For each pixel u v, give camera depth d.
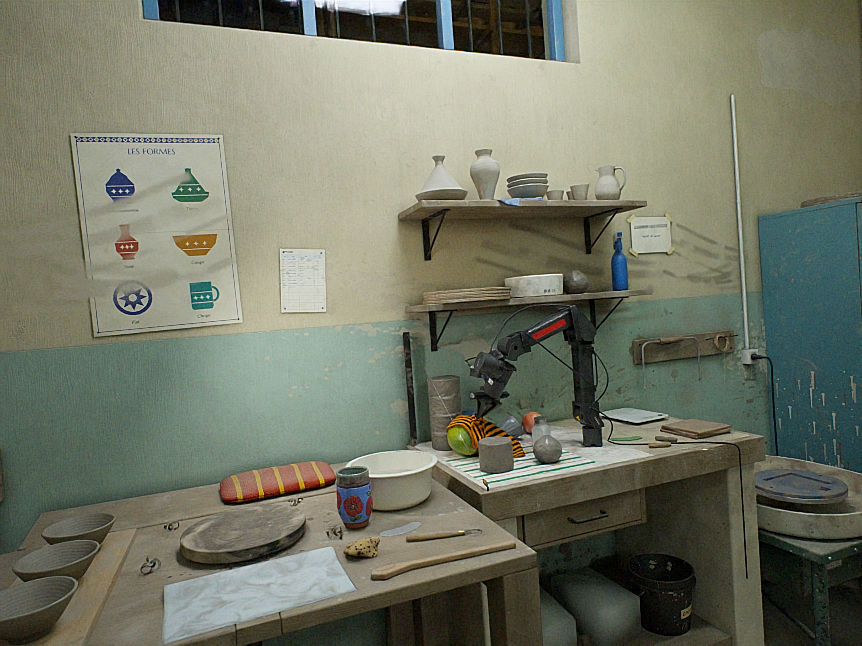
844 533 1.768
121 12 1.699
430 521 1.312
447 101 2.077
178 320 1.750
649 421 2.068
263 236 1.844
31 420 1.613
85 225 1.661
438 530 1.256
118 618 0.974
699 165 2.507
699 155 2.507
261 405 1.838
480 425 1.750
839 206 2.289
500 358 1.690
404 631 1.920
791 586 1.885
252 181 1.832
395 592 1.009
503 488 1.467
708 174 2.525
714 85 2.539
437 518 1.327
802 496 1.919
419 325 2.030
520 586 1.099
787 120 2.703
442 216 1.879
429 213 1.917
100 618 0.978
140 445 1.712
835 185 2.823
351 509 1.278
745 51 2.607
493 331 2.138
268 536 1.201
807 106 2.752
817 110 2.777
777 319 2.577
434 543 1.189
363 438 1.958
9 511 1.594
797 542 1.798
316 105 1.906
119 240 1.693
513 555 1.106
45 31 1.630
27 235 1.610
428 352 2.044
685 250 2.478
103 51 1.682
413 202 2.029
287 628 0.942
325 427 1.911
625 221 2.362
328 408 1.915
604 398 2.315
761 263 2.630
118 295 1.691
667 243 2.433
